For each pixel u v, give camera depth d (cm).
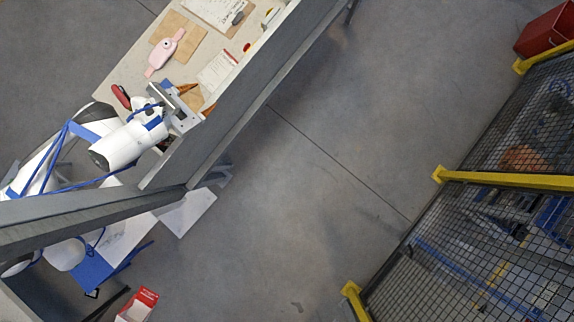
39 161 57.8
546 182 115.1
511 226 172.5
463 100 209.2
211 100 81.8
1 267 56.9
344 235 204.2
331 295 202.0
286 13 83.2
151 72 127.8
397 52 211.0
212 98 81.9
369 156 207.0
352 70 210.3
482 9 212.9
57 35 211.8
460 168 188.3
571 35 189.5
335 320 200.5
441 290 140.7
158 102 58.2
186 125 71.3
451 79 210.0
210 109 78.7
